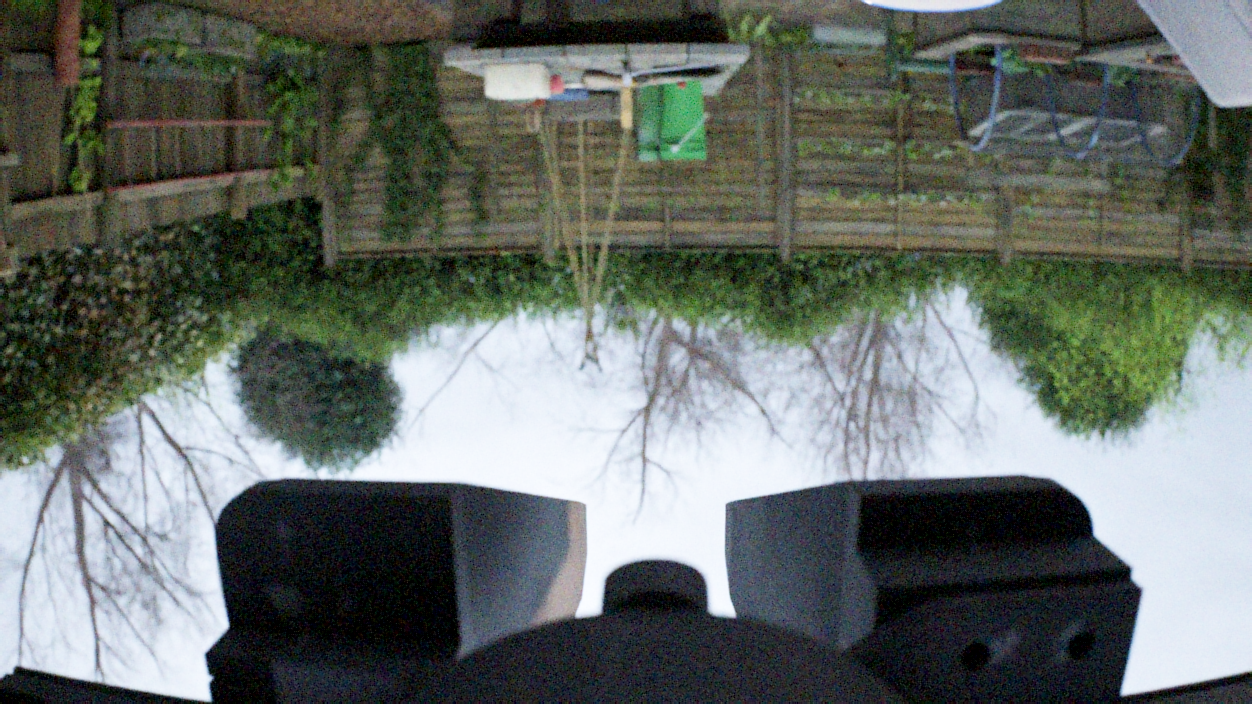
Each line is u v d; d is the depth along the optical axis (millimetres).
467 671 72
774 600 133
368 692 87
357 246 7721
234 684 94
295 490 99
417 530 98
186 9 4520
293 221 8366
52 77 3709
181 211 5200
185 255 7703
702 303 8653
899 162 7295
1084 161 7198
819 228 7484
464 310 8980
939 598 86
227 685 94
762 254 8059
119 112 4386
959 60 4362
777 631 73
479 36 1799
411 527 98
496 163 7280
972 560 91
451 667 75
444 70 7334
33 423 5238
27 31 3442
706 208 7503
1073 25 3428
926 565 91
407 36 6985
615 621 72
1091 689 85
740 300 8635
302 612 100
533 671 66
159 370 7318
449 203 7594
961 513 96
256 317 8575
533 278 8430
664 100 2216
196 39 4687
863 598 92
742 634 71
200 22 4708
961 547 95
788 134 7291
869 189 7381
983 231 7401
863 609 92
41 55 3523
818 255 8021
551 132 7185
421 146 7495
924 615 84
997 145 4046
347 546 99
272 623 101
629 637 69
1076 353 20000
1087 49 2367
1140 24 2054
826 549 110
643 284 8441
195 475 13559
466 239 7659
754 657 67
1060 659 84
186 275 7812
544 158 7444
